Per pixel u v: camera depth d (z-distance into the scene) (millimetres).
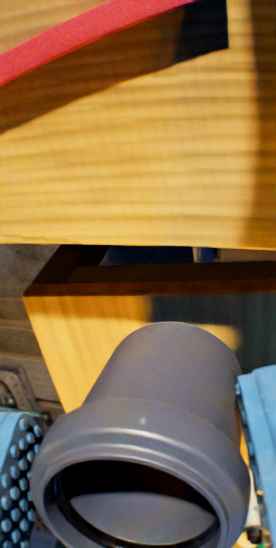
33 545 2698
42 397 1211
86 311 311
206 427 78
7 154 215
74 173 212
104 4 154
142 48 173
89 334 322
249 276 289
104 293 300
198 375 99
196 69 173
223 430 88
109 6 154
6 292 1424
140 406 80
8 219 235
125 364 104
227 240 212
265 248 209
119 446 74
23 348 1301
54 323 324
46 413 1222
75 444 77
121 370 102
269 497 60
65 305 313
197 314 290
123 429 74
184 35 166
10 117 203
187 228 214
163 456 73
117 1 152
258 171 190
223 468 73
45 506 82
